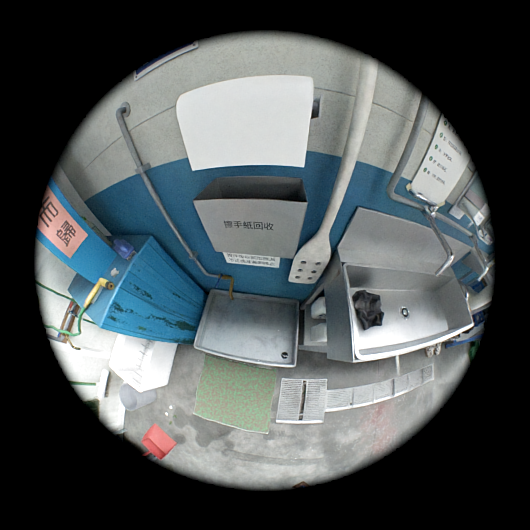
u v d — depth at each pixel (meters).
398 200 0.262
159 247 0.600
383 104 0.117
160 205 0.404
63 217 0.171
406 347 0.261
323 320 0.910
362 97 0.106
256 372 0.863
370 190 0.303
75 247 0.244
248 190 0.374
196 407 0.649
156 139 0.235
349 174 0.242
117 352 0.600
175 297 0.754
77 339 0.332
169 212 0.479
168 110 0.175
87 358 0.360
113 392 0.449
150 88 0.109
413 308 0.475
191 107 0.120
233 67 0.110
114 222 0.555
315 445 0.444
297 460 0.365
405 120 0.120
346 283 0.414
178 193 0.401
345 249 0.503
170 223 0.480
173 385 0.742
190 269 0.914
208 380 0.806
